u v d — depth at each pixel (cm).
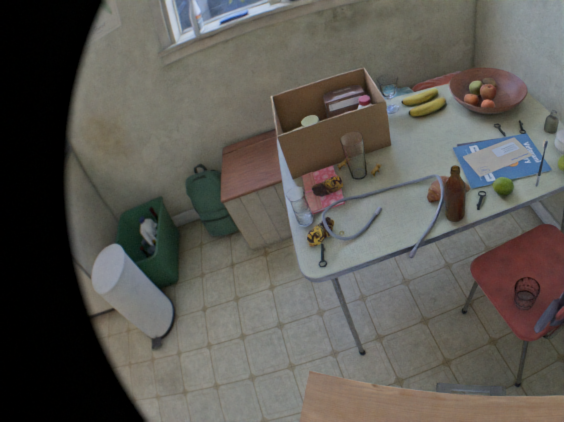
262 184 156.8
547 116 142.7
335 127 117.7
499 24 186.9
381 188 120.5
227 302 155.1
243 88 162.8
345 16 168.9
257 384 127.8
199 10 124.1
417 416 67.3
